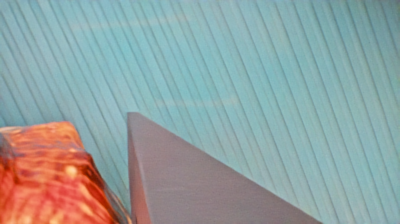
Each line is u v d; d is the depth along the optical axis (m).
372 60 0.161
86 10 0.147
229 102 0.158
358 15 0.157
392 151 0.168
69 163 0.122
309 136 0.163
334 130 0.164
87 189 0.122
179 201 0.092
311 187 0.167
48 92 0.150
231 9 0.152
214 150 0.160
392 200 0.172
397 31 0.160
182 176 0.100
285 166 0.164
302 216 0.088
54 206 0.117
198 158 0.106
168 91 0.155
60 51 0.148
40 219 0.115
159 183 0.098
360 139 0.166
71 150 0.124
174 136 0.116
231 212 0.089
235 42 0.154
